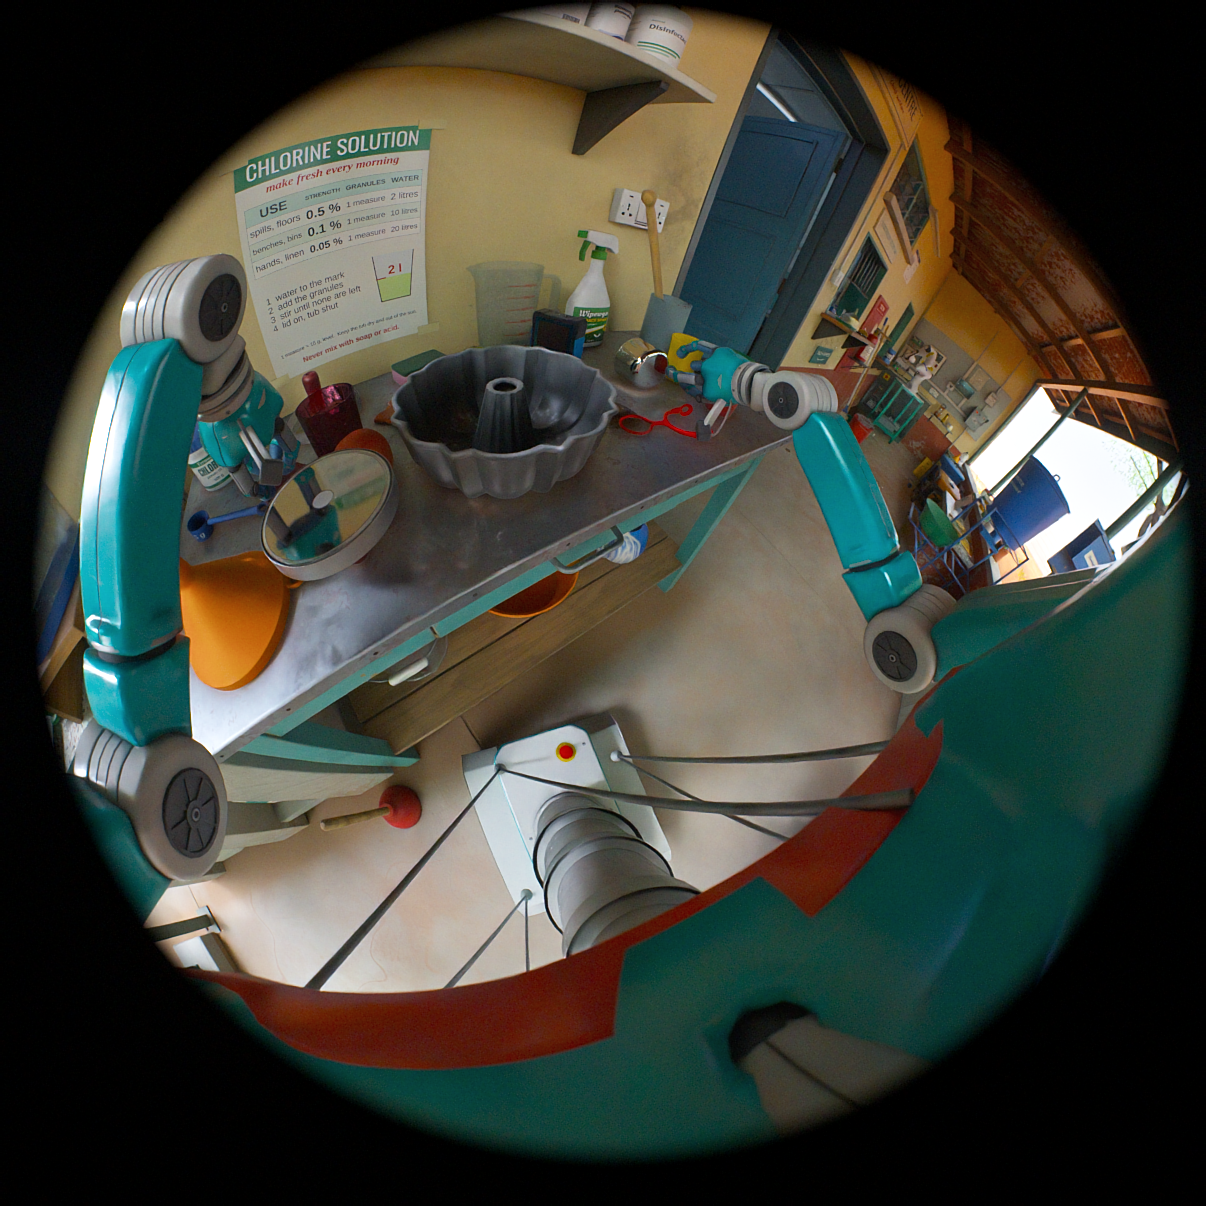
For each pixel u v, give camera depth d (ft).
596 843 0.951
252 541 0.839
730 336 4.968
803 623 4.522
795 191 2.301
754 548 5.050
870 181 1.461
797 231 2.820
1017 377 5.580
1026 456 4.495
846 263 3.029
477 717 3.016
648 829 2.438
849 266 3.128
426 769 2.622
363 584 0.902
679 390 1.985
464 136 0.542
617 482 1.364
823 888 0.176
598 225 1.472
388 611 0.885
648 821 2.477
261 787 0.954
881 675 0.907
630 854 0.883
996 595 0.516
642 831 2.420
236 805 1.147
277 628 0.716
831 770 3.423
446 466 0.953
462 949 1.724
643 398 1.808
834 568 5.350
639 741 3.251
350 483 0.740
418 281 1.195
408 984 1.287
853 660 4.400
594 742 2.761
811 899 0.170
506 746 2.277
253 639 0.635
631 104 0.491
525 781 2.175
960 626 0.584
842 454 0.873
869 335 5.665
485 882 2.192
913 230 2.824
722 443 1.736
